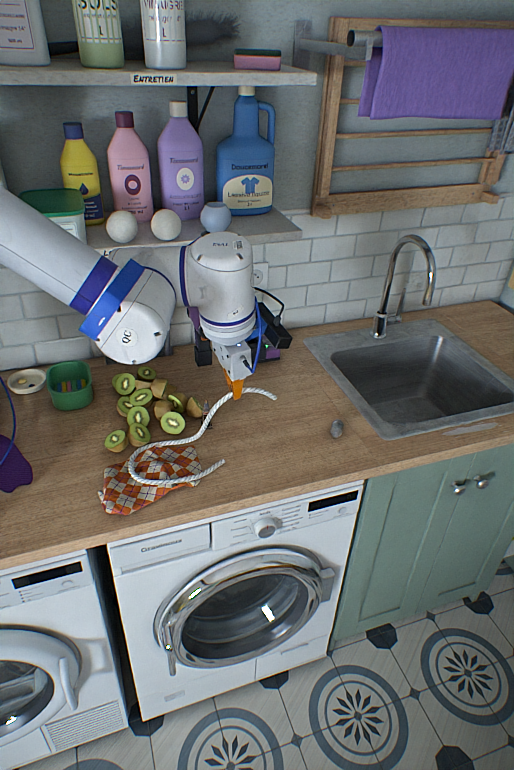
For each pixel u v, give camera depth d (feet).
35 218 2.206
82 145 3.681
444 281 5.894
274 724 5.111
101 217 3.968
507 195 5.510
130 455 3.898
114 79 3.076
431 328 5.642
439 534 4.912
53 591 3.539
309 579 4.288
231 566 3.938
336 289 5.456
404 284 5.724
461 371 5.348
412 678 5.507
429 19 4.202
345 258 5.284
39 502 3.504
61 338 4.752
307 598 4.511
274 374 4.839
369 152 4.729
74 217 3.403
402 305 5.895
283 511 3.893
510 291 6.174
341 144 4.600
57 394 4.176
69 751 4.884
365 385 5.593
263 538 3.889
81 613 3.795
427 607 5.748
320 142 4.460
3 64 3.057
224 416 4.310
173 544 3.683
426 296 4.554
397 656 5.687
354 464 3.894
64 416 4.246
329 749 4.957
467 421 4.341
